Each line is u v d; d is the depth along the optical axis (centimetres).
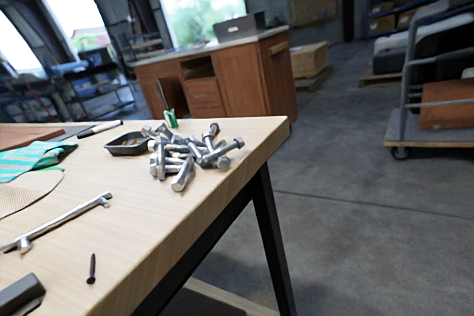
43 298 26.5
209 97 242.1
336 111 303.0
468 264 115.5
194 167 44.9
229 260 142.4
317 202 168.5
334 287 115.8
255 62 202.4
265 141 49.5
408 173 174.3
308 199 173.2
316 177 193.7
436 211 141.5
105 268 27.9
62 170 57.6
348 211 155.3
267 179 62.3
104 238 32.6
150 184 42.9
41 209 43.7
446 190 153.7
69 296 25.8
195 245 49.6
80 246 32.3
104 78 1050.7
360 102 311.3
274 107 225.4
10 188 46.9
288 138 266.6
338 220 150.6
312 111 321.3
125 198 40.6
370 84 358.7
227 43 206.7
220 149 42.2
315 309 109.2
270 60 214.0
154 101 282.5
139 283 27.9
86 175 52.8
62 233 35.8
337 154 216.5
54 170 57.5
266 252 71.8
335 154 217.2
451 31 172.5
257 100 218.0
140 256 28.3
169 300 44.6
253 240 151.4
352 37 792.6
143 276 28.2
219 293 102.3
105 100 837.9
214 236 54.3
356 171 189.3
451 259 117.7
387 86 340.5
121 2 1193.8
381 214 147.5
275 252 69.8
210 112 250.1
